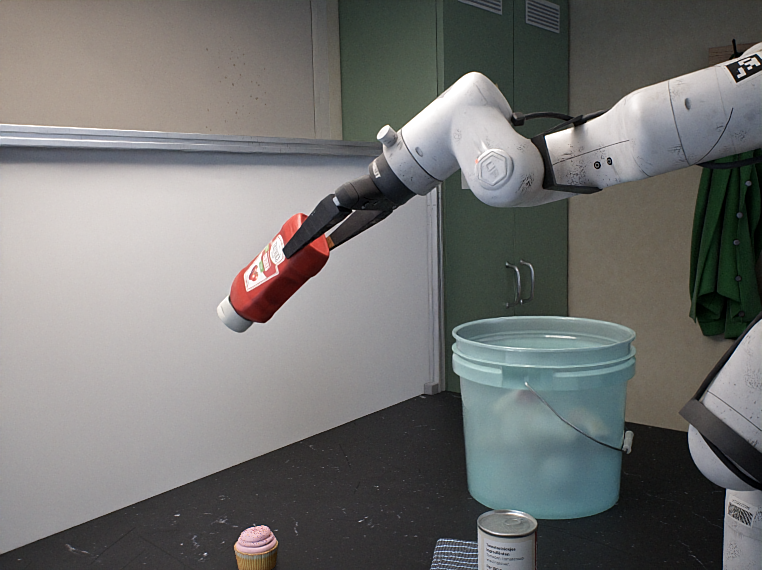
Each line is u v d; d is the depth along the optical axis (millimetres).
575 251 2732
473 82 801
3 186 1140
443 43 2052
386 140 844
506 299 2398
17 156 1153
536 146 807
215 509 1312
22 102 1538
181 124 1842
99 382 1280
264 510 1303
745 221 2256
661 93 717
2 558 1154
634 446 1573
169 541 1196
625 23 2539
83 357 1255
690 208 2475
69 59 1611
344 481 1424
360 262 1787
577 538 1172
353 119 2264
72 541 1204
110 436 1302
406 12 2110
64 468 1240
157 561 1132
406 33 2117
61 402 1229
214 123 1920
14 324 1164
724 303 2365
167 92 1806
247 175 1506
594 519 1236
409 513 1277
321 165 1667
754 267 2281
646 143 720
